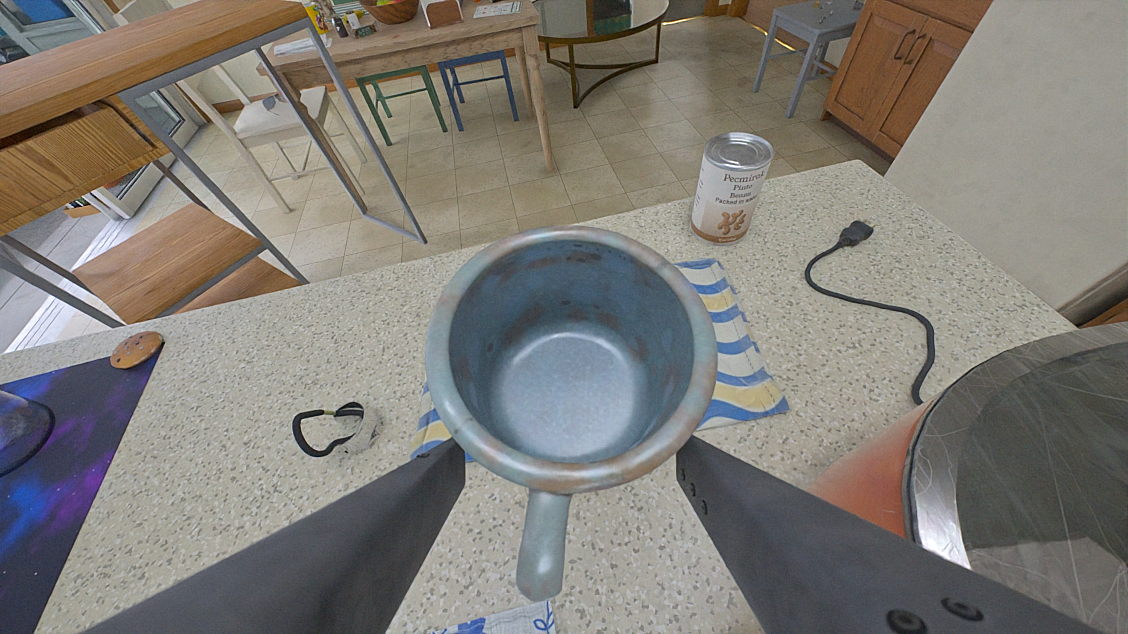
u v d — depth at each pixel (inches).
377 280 20.64
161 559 13.33
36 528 14.34
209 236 54.23
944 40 61.95
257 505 14.13
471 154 97.20
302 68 63.23
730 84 106.72
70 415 17.22
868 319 16.44
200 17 47.07
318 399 16.58
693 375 4.91
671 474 13.46
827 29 79.45
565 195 83.44
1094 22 38.25
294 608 2.15
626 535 12.48
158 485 14.94
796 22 83.65
